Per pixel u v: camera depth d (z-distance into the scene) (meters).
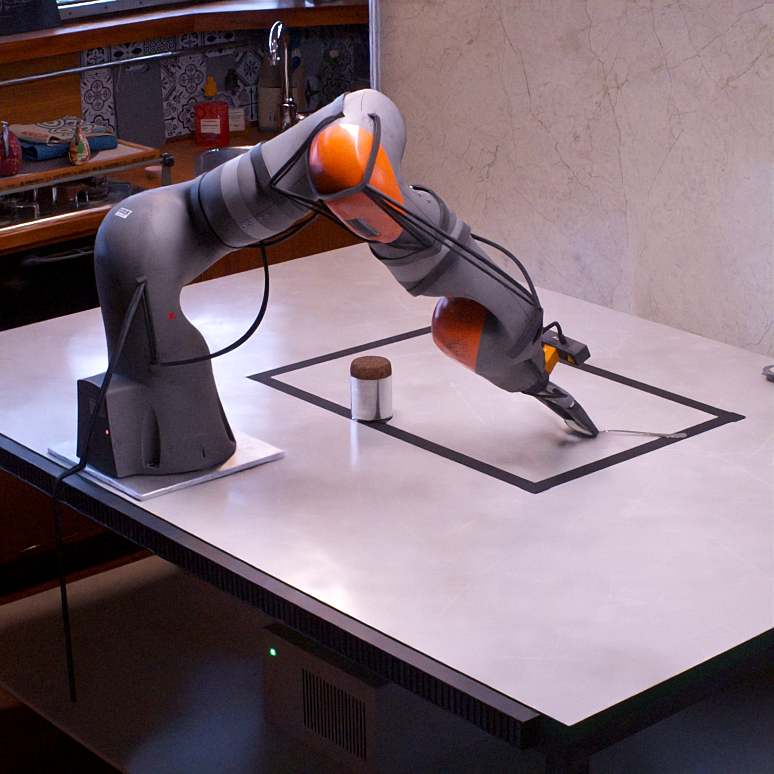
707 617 2.753
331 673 3.497
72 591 4.240
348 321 4.048
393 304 4.152
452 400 3.600
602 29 3.936
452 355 3.202
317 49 5.573
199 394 3.271
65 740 4.091
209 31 5.209
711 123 3.776
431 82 4.367
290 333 3.980
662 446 3.369
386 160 2.963
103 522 3.204
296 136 3.065
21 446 3.421
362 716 3.455
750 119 3.698
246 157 3.084
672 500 3.149
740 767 3.499
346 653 2.764
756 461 3.298
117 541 4.988
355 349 3.878
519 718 2.501
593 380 3.690
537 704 2.529
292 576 2.906
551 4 4.028
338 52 5.585
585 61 3.994
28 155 4.704
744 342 3.842
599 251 4.091
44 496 4.743
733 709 3.703
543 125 4.130
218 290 4.266
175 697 3.789
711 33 3.721
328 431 3.462
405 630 2.735
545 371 3.315
